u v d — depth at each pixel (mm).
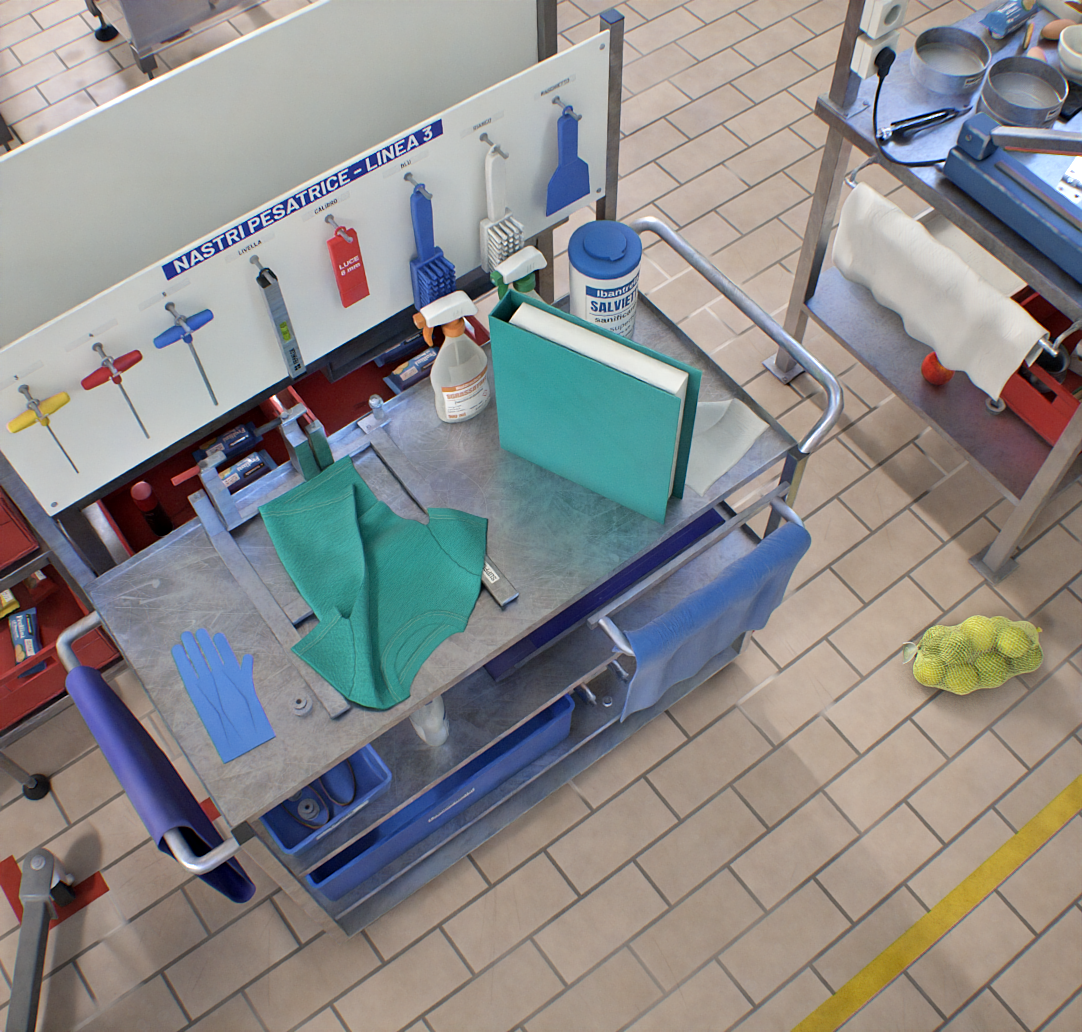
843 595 2639
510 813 2272
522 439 1771
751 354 2978
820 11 3653
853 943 2264
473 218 1661
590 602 2031
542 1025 2207
